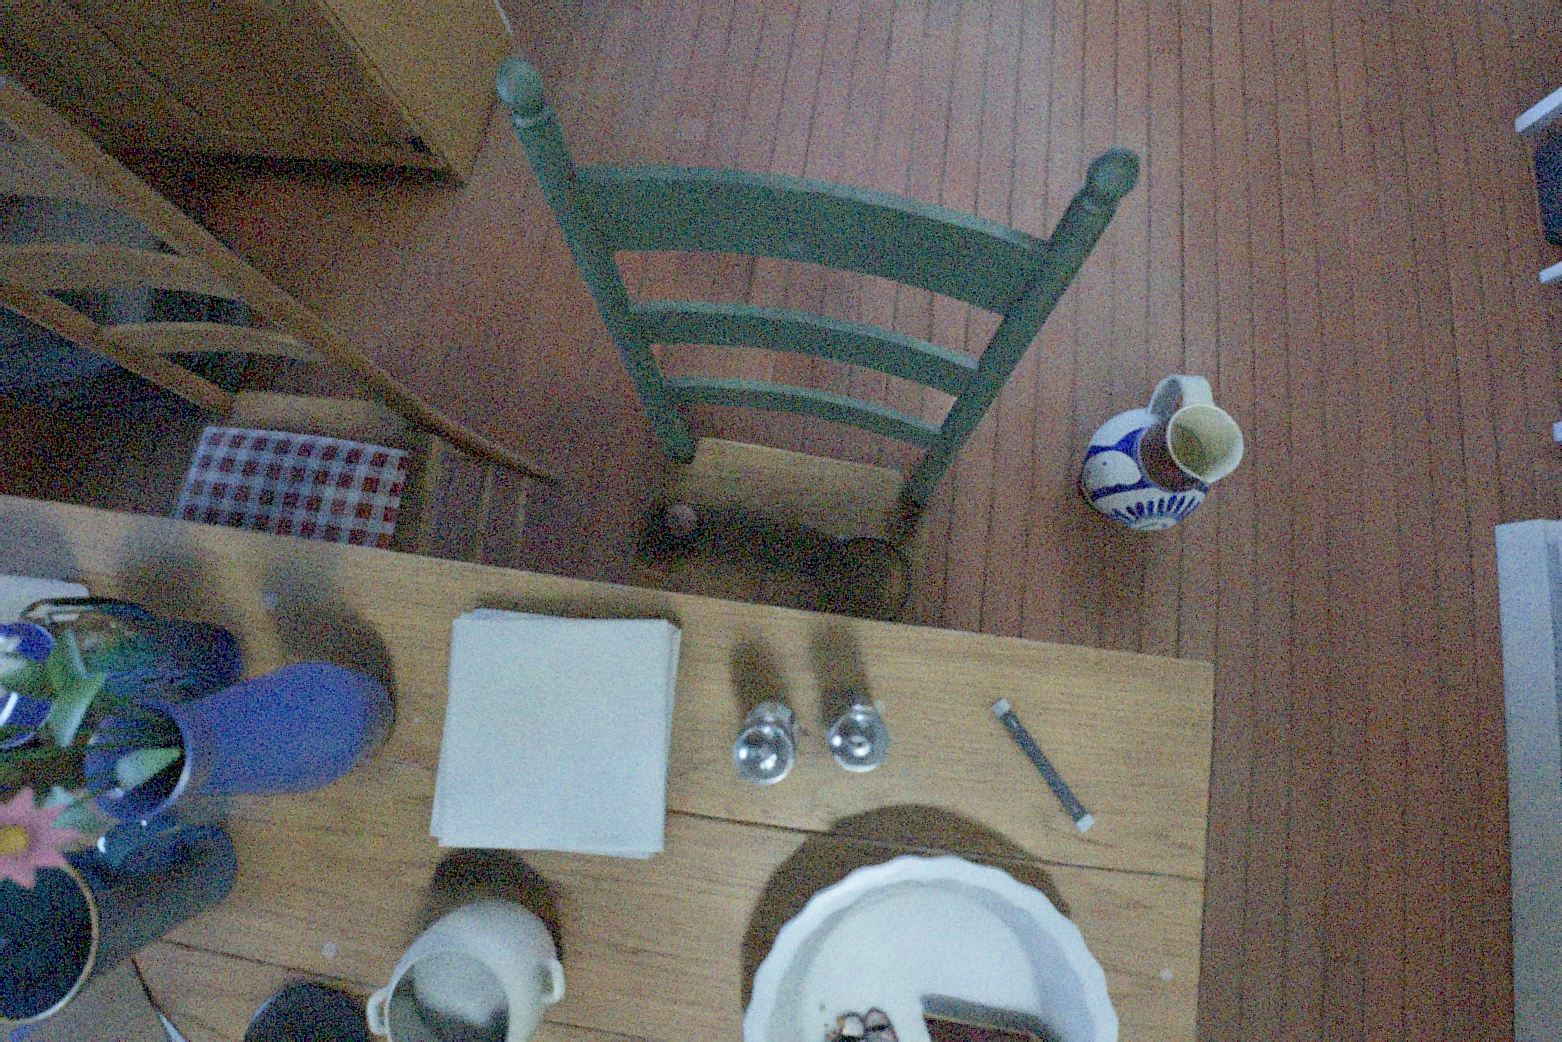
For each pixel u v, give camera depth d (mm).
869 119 1395
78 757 396
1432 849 1104
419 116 1181
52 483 1261
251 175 1392
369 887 413
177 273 527
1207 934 1085
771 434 1261
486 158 1389
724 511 775
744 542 767
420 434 798
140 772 240
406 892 413
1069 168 1368
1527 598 1134
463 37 1268
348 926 409
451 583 451
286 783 346
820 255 419
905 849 416
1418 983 1063
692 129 1395
